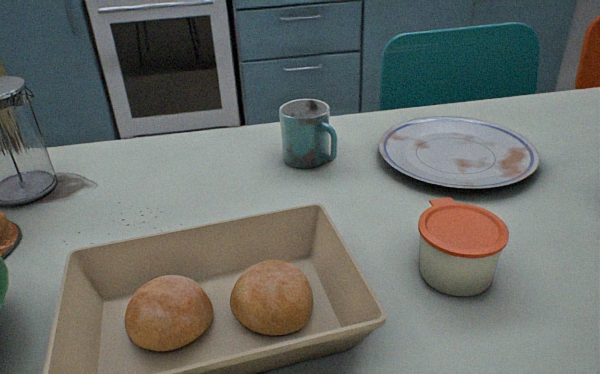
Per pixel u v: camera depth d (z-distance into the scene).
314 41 2.110
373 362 0.476
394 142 0.839
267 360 0.442
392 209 0.694
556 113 0.939
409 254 0.609
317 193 0.739
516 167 0.751
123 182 0.795
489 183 0.711
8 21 1.884
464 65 1.125
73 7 1.894
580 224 0.644
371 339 0.500
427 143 0.844
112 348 0.501
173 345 0.476
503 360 0.471
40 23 1.905
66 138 2.162
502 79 1.153
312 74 2.186
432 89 1.134
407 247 0.621
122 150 0.894
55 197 0.764
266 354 0.425
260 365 0.449
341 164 0.811
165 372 0.407
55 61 1.987
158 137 0.933
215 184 0.775
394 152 0.810
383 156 0.786
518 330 0.500
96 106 2.109
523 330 0.500
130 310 0.486
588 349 0.477
